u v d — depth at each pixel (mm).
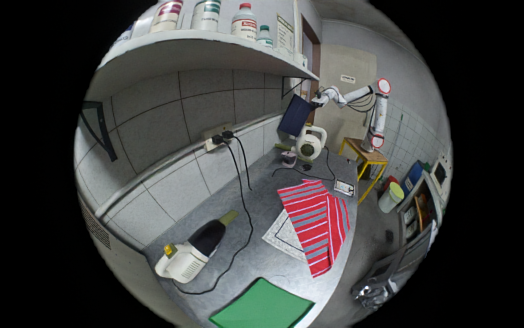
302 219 381
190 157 339
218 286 179
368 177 1518
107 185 98
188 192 367
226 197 470
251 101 482
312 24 631
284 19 360
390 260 272
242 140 530
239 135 502
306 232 337
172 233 296
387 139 1173
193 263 183
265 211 421
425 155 581
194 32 64
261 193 495
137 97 137
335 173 598
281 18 335
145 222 218
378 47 513
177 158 299
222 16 168
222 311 96
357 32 574
